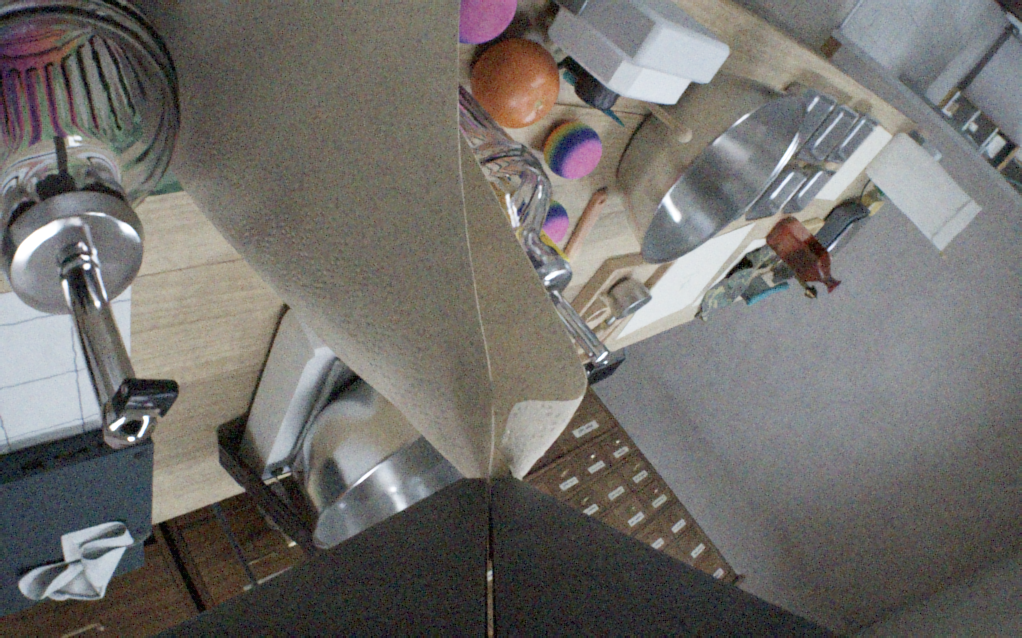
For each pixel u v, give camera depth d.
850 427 3.092
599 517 2.495
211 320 0.440
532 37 0.408
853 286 2.938
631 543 0.067
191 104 0.164
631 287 0.903
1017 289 2.351
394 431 0.453
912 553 2.931
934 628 2.532
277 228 0.149
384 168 0.137
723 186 0.745
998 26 4.685
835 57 2.713
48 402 0.380
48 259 0.104
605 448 2.783
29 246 0.098
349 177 0.140
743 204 0.740
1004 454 2.511
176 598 1.477
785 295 3.218
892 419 2.915
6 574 0.437
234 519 1.786
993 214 2.364
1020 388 2.413
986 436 2.568
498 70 0.370
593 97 0.404
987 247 2.417
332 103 0.144
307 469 0.496
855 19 2.710
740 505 3.522
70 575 0.490
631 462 2.801
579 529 0.075
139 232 0.117
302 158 0.145
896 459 2.932
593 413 2.901
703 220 0.751
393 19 0.145
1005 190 2.294
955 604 2.567
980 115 5.471
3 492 0.367
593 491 2.578
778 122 0.657
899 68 3.792
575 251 0.728
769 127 0.673
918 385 2.787
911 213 1.352
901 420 2.881
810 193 1.194
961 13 3.668
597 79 0.370
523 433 0.122
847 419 3.097
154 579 1.478
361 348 0.141
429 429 0.136
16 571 0.445
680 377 3.809
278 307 0.481
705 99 0.548
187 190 0.180
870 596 3.144
